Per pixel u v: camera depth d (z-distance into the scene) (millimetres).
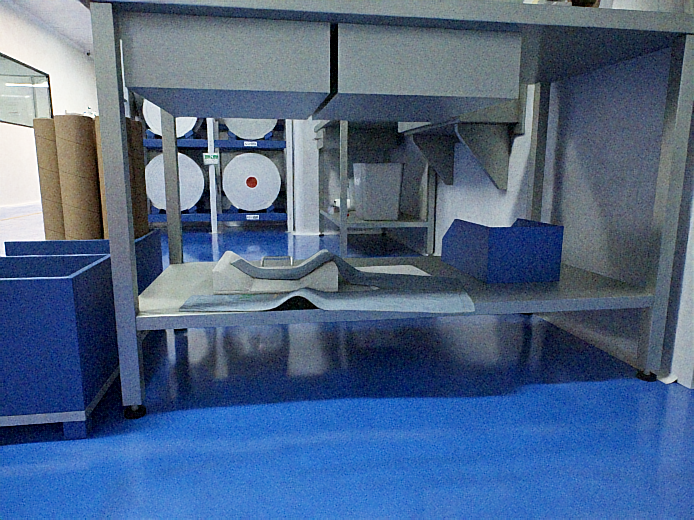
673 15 1050
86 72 10358
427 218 2884
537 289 1233
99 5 881
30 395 911
